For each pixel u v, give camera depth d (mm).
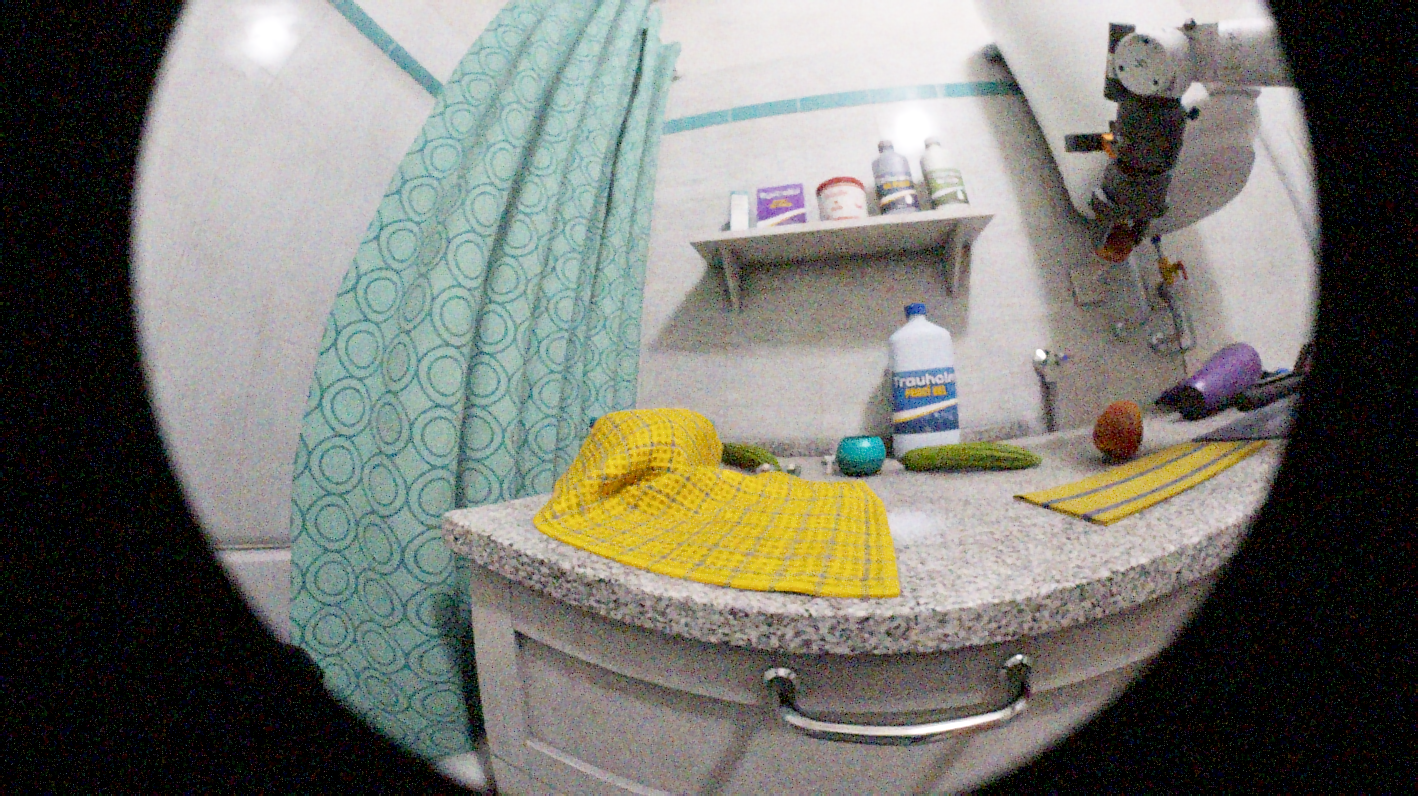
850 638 121
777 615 135
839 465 464
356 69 619
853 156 890
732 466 558
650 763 112
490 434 343
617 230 662
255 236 412
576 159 579
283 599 248
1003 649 101
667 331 849
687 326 840
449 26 897
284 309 465
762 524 251
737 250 776
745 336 796
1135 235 346
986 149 797
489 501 315
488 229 364
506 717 131
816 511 267
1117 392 511
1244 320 414
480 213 353
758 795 90
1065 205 687
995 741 75
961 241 644
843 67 1013
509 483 339
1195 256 521
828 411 690
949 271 705
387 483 226
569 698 142
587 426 531
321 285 555
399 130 764
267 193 437
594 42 597
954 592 126
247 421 343
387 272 306
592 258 601
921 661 112
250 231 402
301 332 496
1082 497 190
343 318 257
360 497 215
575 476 318
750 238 720
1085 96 463
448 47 898
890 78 954
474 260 341
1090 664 76
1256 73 117
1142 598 77
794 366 743
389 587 185
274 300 445
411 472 238
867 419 663
